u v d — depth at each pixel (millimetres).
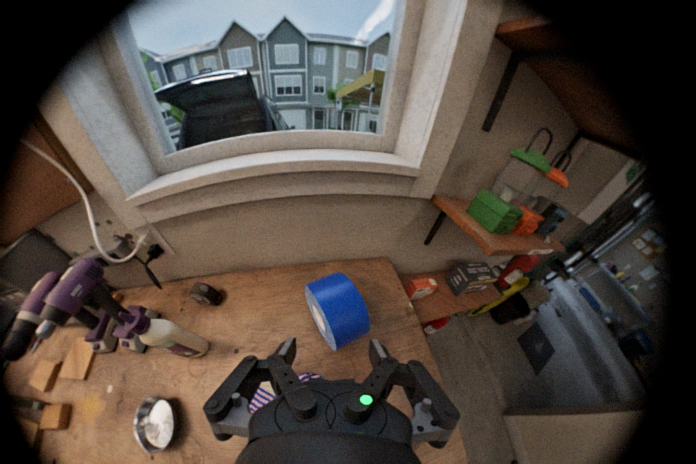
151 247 275
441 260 571
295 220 342
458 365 1054
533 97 118
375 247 457
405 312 373
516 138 195
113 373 210
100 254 220
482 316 1334
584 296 1544
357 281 425
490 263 678
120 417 162
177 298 362
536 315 1326
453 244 498
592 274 1365
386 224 391
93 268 159
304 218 342
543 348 1052
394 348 318
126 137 142
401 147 289
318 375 279
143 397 202
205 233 314
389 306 382
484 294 561
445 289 569
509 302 1104
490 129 185
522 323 1193
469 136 211
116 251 234
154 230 260
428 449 193
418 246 481
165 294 366
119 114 113
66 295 111
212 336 311
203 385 246
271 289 398
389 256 501
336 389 84
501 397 847
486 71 111
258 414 62
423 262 561
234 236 341
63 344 199
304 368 289
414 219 387
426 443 200
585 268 1653
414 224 402
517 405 779
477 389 919
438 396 70
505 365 1008
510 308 1092
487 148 226
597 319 1216
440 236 455
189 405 217
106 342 222
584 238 595
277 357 115
